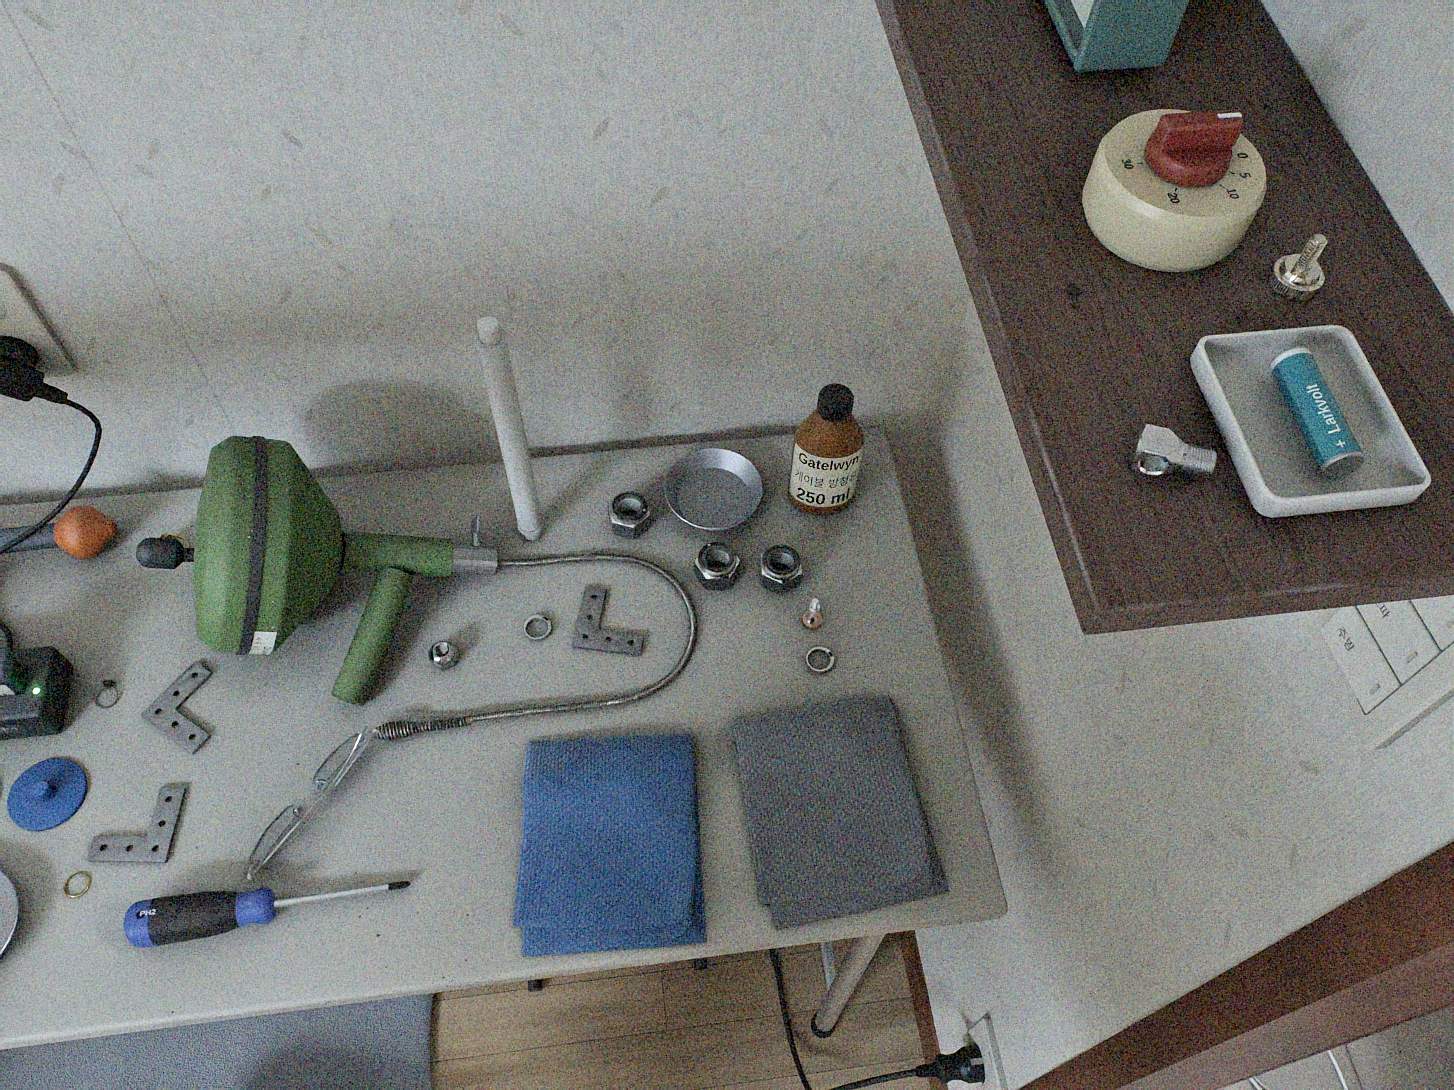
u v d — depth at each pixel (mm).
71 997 855
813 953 1585
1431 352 445
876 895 905
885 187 924
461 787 947
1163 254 453
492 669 1003
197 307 935
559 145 849
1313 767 584
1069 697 902
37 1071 1476
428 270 934
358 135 820
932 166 512
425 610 1031
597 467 1118
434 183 863
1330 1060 1530
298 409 1054
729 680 1003
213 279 913
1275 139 508
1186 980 749
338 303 952
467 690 992
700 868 916
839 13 789
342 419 1073
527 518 1034
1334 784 567
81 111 776
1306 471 411
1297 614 584
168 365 986
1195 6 558
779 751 956
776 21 788
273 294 934
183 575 1044
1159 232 446
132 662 998
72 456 1067
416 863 913
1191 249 450
